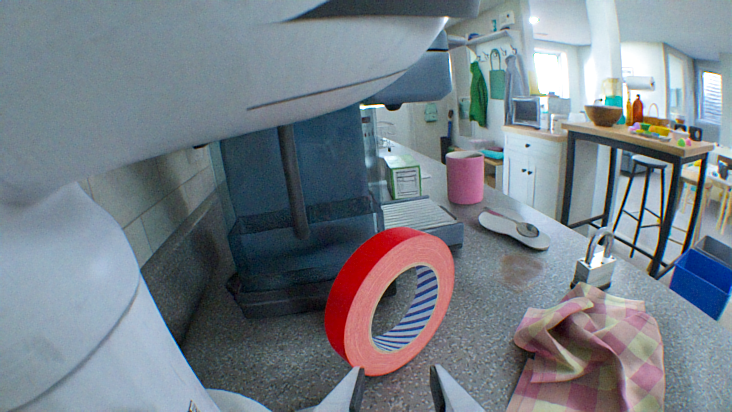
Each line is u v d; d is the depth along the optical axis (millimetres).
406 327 258
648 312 220
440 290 255
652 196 2531
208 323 315
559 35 3730
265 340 288
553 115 1660
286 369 249
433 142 4486
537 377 192
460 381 218
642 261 1555
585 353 204
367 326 203
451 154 624
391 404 206
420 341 254
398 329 259
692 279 768
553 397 175
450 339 268
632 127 1152
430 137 4452
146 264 277
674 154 821
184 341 282
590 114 1373
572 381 184
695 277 751
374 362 217
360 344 202
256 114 50
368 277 193
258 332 301
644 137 1011
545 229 448
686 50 2500
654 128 975
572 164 1575
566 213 1678
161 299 259
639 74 3226
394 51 51
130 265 59
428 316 255
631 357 177
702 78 2809
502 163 2722
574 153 1554
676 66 3278
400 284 368
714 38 1472
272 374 243
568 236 413
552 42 4329
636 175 3288
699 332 158
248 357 264
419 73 333
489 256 401
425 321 254
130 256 61
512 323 271
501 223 481
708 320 163
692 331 165
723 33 1197
